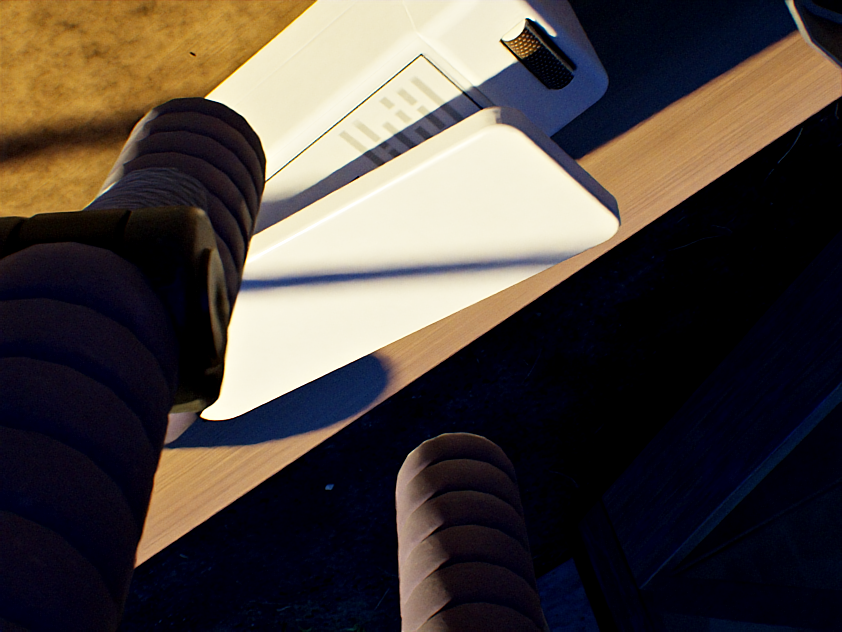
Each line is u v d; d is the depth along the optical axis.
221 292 0.094
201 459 0.333
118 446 0.072
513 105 0.235
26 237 0.088
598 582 2.138
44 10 0.233
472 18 0.219
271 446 0.336
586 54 0.233
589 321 1.825
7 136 0.251
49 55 0.241
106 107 0.251
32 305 0.077
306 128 0.230
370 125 0.232
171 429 0.099
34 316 0.076
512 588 0.131
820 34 0.231
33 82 0.244
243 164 0.129
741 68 0.284
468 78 0.229
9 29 0.235
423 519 0.142
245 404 0.260
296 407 0.328
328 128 0.231
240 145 0.130
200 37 0.245
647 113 0.287
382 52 0.225
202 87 0.253
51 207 0.265
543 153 0.206
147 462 0.075
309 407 0.329
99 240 0.087
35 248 0.084
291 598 2.137
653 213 0.310
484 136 0.201
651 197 0.306
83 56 0.241
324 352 0.247
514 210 0.216
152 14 0.239
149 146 0.122
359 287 0.231
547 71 0.229
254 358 0.247
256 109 0.240
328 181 0.239
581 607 2.391
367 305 0.235
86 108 0.250
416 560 0.137
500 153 0.205
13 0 0.232
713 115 0.292
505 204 0.215
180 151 0.122
